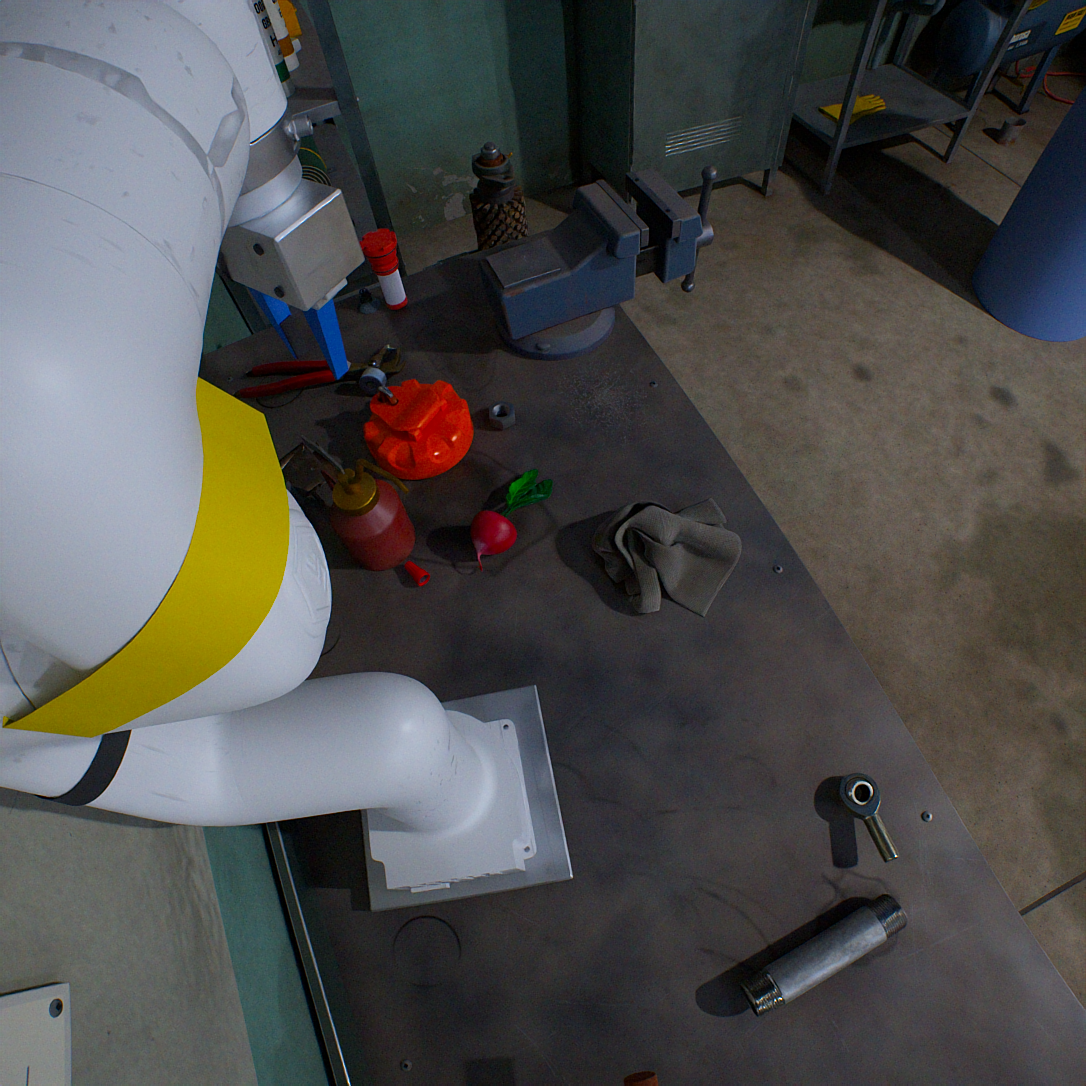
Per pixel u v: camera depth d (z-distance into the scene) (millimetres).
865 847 555
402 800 370
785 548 705
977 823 1331
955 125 2587
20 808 298
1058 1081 459
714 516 711
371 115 2026
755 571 696
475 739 545
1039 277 1835
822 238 2285
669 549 665
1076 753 1375
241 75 240
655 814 590
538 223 2431
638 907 552
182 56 169
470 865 498
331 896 575
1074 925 1216
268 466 175
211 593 150
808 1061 480
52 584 123
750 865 560
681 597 687
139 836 386
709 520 704
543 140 2342
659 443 784
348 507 650
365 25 1788
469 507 763
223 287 1353
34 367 104
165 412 131
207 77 176
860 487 1767
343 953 550
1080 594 1557
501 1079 494
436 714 371
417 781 362
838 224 2322
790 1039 489
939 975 498
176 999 348
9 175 116
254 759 343
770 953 523
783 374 1978
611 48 1852
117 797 281
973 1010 484
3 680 169
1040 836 1302
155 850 396
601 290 827
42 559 118
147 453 125
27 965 265
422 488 781
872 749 597
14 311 103
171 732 317
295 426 847
